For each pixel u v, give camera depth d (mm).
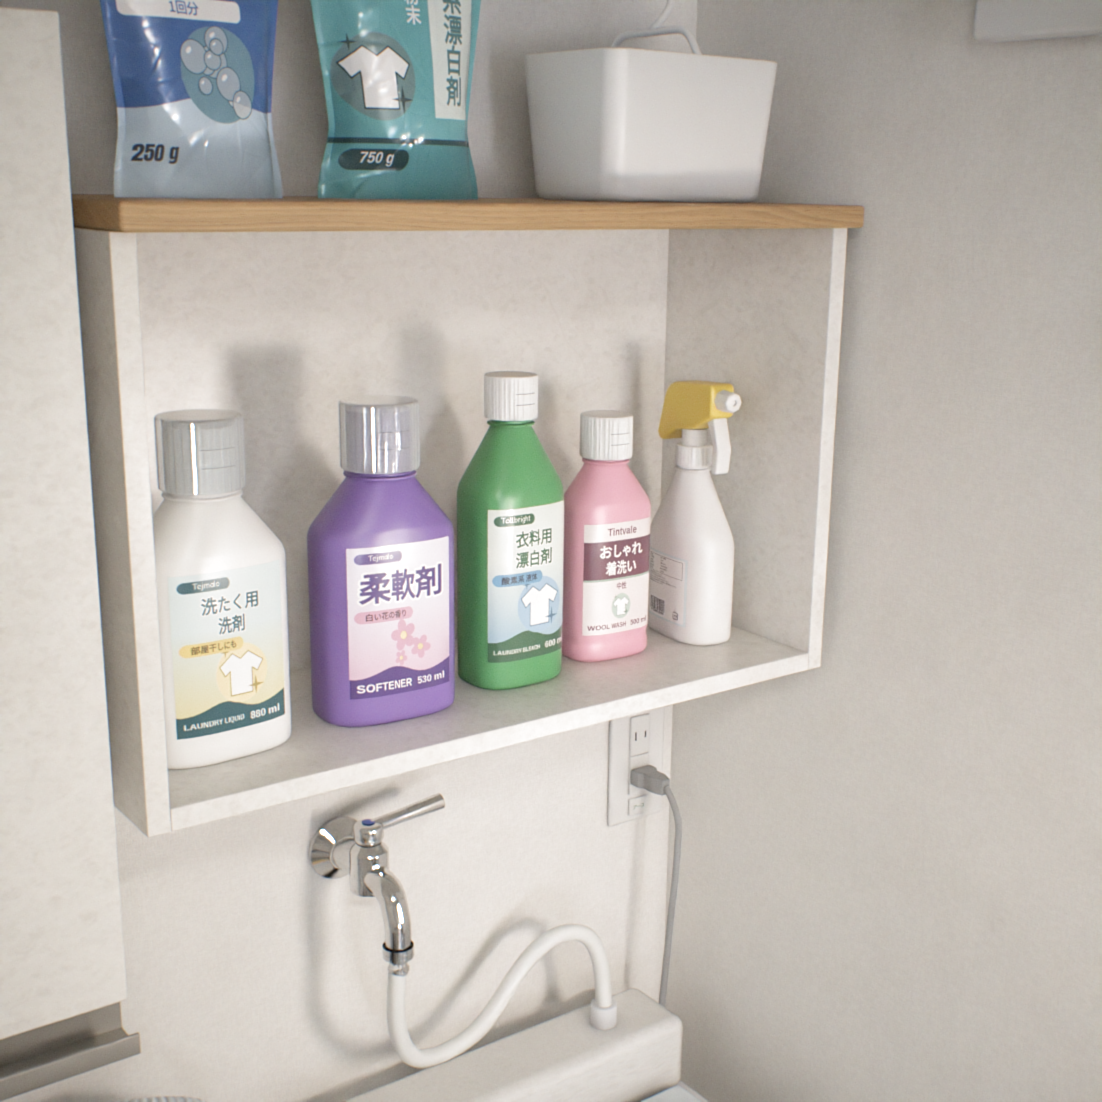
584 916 1515
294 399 1178
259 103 974
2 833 874
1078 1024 1171
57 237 820
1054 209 1083
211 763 1029
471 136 1238
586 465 1247
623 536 1248
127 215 840
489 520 1153
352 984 1354
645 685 1211
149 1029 1236
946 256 1167
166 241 1088
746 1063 1513
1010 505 1152
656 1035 1436
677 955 1581
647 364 1391
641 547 1264
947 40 1137
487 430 1174
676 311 1380
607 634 1263
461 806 1386
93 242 878
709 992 1545
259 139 979
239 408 1151
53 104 803
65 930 912
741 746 1449
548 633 1204
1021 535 1148
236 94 959
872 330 1239
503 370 1294
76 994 925
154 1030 1239
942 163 1158
